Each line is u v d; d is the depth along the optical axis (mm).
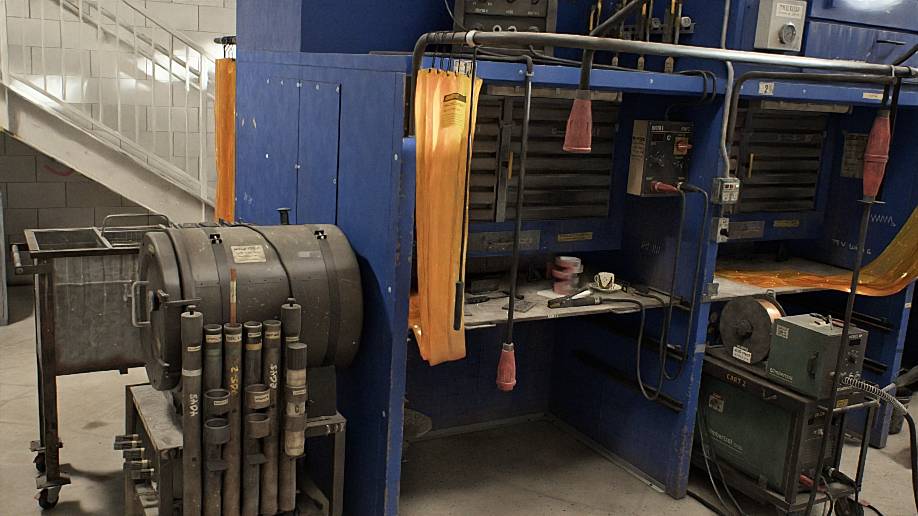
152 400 3111
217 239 2846
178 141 6982
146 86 6773
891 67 2881
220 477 2789
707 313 3697
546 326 4583
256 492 2855
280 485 2912
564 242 3928
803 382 3454
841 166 4688
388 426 3022
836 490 3705
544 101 3784
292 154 3780
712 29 3536
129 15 6605
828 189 4768
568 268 3663
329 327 2948
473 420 4476
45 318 3283
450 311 3355
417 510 3621
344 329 2979
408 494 3753
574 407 4499
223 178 4991
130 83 6710
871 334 4579
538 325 4555
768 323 3640
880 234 4505
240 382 2751
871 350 4583
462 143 3574
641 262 3987
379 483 3113
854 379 3332
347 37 3736
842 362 3424
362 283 3164
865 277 4501
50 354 3320
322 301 2922
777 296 5101
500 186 3697
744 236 4503
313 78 3517
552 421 4642
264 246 2916
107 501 3534
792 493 3479
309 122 3568
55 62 6424
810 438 3611
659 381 3590
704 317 3693
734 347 3812
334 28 3699
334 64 3308
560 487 3907
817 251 4850
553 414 4670
